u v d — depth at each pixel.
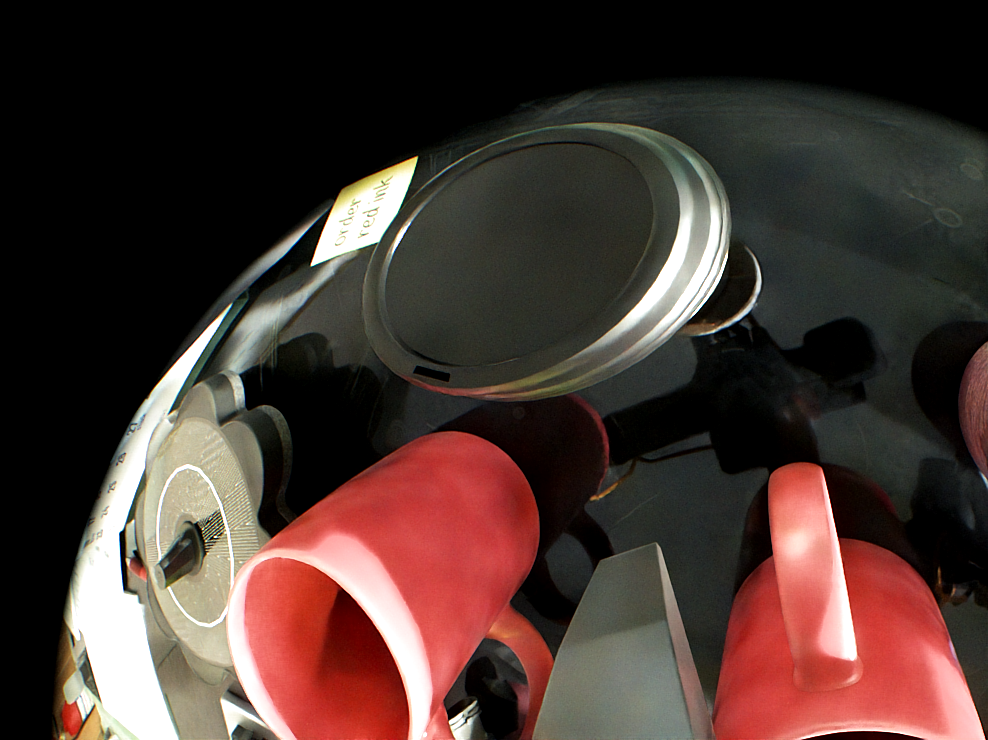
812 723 0.126
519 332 0.066
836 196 0.104
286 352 0.133
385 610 0.118
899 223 0.108
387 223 0.098
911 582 0.181
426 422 0.170
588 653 0.084
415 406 0.165
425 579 0.133
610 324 0.064
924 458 0.169
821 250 0.122
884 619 0.154
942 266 0.118
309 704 0.162
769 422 0.169
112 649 0.254
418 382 0.069
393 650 0.121
